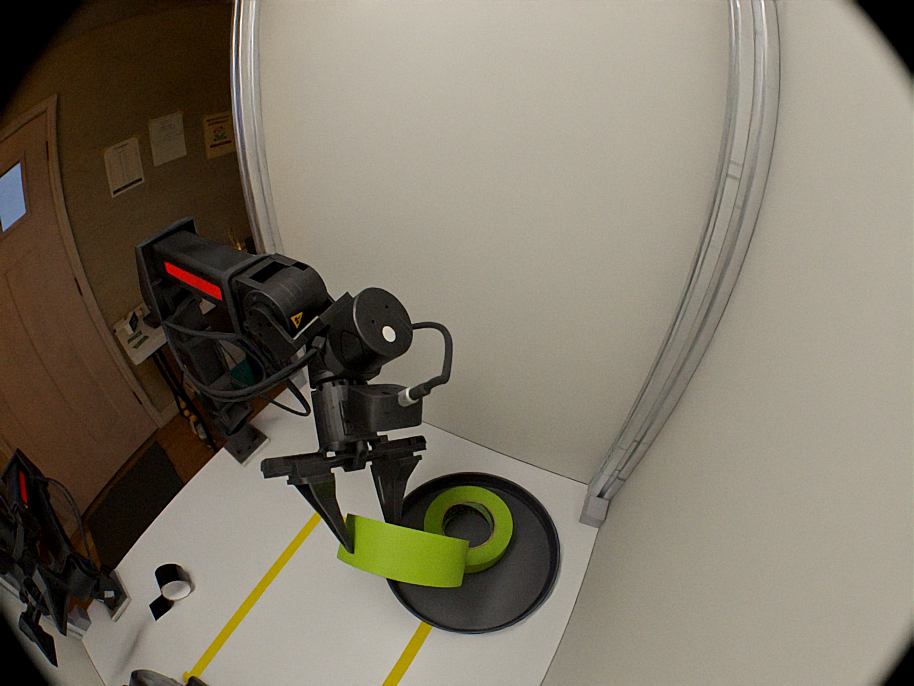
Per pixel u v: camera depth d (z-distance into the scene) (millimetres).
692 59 155
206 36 752
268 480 522
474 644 338
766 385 148
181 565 351
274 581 379
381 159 361
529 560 438
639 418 365
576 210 303
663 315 321
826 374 89
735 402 187
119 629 189
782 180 138
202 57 832
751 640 65
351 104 325
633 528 313
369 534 253
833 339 87
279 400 682
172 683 145
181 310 323
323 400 271
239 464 540
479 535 473
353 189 406
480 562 397
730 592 102
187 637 253
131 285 1089
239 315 274
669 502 247
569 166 279
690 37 140
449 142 315
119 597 234
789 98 98
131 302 1114
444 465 578
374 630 346
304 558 419
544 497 527
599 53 193
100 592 193
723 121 177
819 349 98
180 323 341
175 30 549
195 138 1114
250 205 468
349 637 332
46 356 623
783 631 50
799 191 116
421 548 250
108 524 854
